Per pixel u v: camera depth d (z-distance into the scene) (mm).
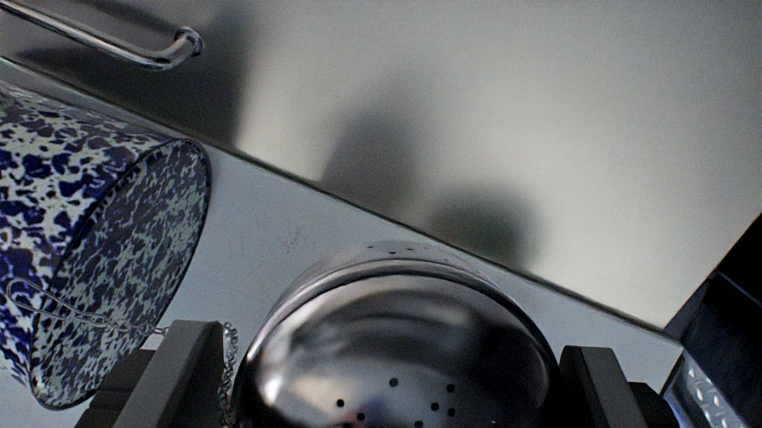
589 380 107
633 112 360
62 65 442
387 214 440
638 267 413
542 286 436
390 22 367
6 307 316
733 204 373
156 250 397
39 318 310
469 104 382
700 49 333
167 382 101
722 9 320
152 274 406
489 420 96
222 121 433
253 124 428
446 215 428
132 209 348
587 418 102
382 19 367
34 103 360
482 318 102
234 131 435
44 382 340
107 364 402
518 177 400
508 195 408
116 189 326
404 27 367
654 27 333
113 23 413
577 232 410
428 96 386
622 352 436
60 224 313
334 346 98
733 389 423
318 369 97
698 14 324
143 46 417
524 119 378
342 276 107
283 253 448
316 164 433
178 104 435
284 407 98
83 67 438
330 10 372
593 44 345
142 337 433
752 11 317
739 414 406
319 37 383
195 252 455
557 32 347
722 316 476
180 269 443
